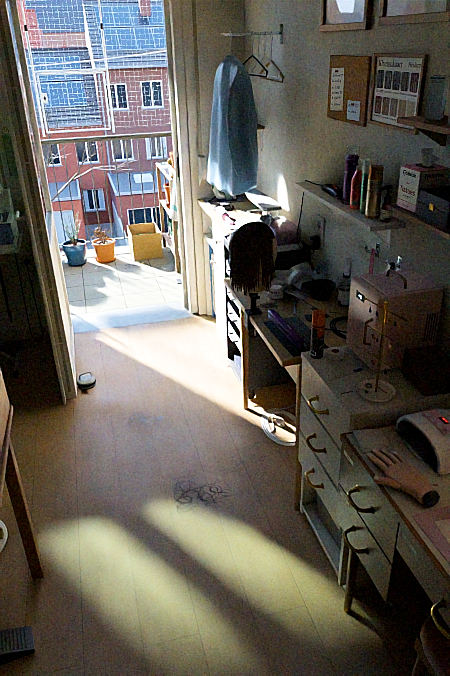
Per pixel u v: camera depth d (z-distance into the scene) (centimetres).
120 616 198.0
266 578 210.4
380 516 146.5
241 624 194.1
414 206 169.7
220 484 255.6
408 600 152.8
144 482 258.1
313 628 192.1
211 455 273.6
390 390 174.5
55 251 349.2
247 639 189.2
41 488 256.3
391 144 199.9
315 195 233.8
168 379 336.3
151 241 516.4
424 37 173.3
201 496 249.2
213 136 308.3
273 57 298.3
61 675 180.1
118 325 401.7
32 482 260.0
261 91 324.2
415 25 176.8
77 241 519.8
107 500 248.5
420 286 178.4
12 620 197.8
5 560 220.9
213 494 250.1
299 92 271.8
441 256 180.9
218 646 187.3
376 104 204.6
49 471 266.4
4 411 174.4
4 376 344.2
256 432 288.7
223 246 323.8
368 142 215.2
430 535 129.2
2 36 232.6
